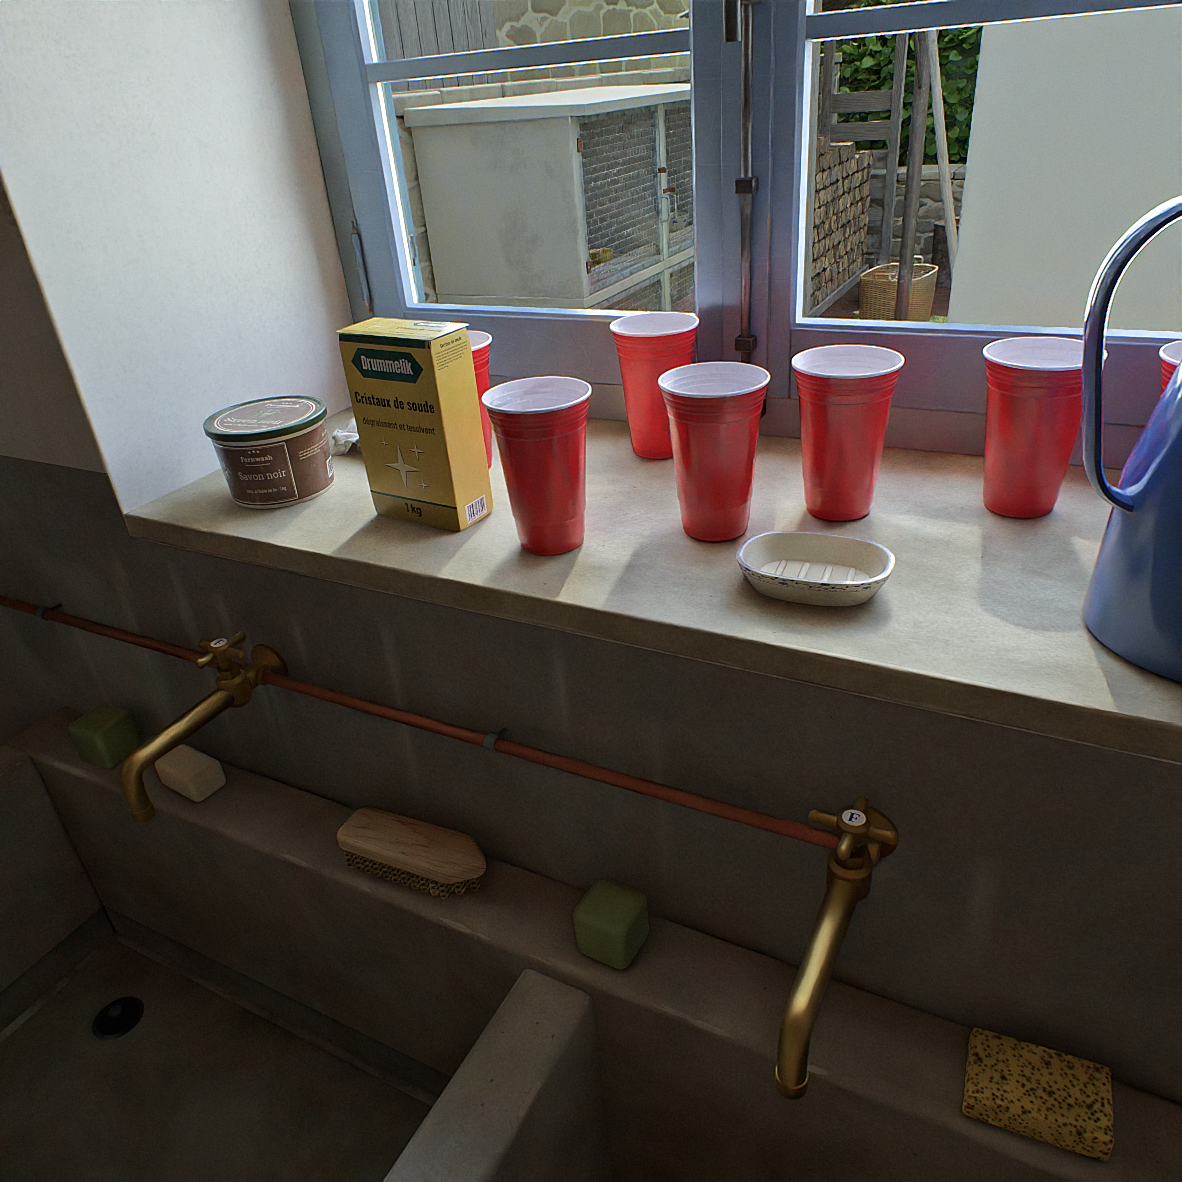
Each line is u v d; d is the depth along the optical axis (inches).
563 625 31.98
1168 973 27.10
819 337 39.85
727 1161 35.77
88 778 47.47
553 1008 34.28
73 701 53.29
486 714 36.24
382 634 36.94
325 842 41.76
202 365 44.11
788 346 40.70
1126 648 25.73
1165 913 26.20
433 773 39.82
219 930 48.66
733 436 32.04
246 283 45.56
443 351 33.89
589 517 37.35
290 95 45.96
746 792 31.64
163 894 49.95
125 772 35.76
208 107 42.03
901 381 39.10
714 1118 34.77
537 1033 33.43
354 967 43.15
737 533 34.50
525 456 32.20
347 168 47.11
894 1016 32.05
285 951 45.96
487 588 32.91
